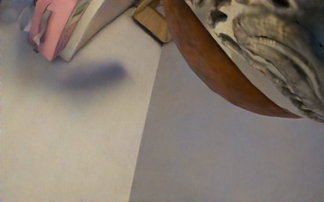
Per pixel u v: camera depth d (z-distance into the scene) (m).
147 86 0.640
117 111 0.470
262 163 0.180
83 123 0.362
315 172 0.079
